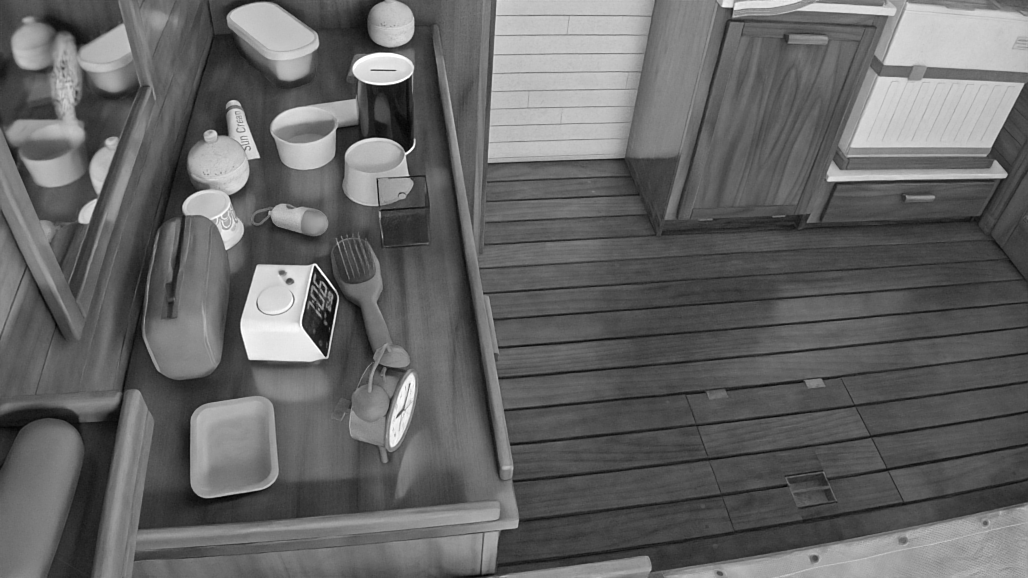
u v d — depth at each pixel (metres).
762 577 1.017
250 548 0.841
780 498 1.926
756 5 1.957
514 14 2.395
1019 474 2.021
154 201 1.161
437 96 1.496
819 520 1.895
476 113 1.894
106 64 0.927
